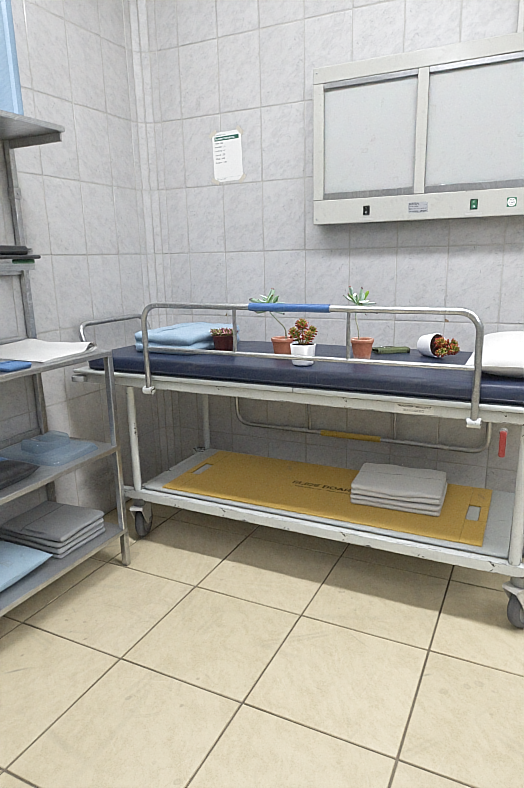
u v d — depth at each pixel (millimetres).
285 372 1899
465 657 1670
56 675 1636
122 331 2666
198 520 2584
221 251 2652
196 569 2177
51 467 1890
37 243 2176
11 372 1651
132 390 2224
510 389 1596
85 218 2390
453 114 2032
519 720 1441
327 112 2224
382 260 2332
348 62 2138
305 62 2288
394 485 2068
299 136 2367
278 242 2516
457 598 1956
